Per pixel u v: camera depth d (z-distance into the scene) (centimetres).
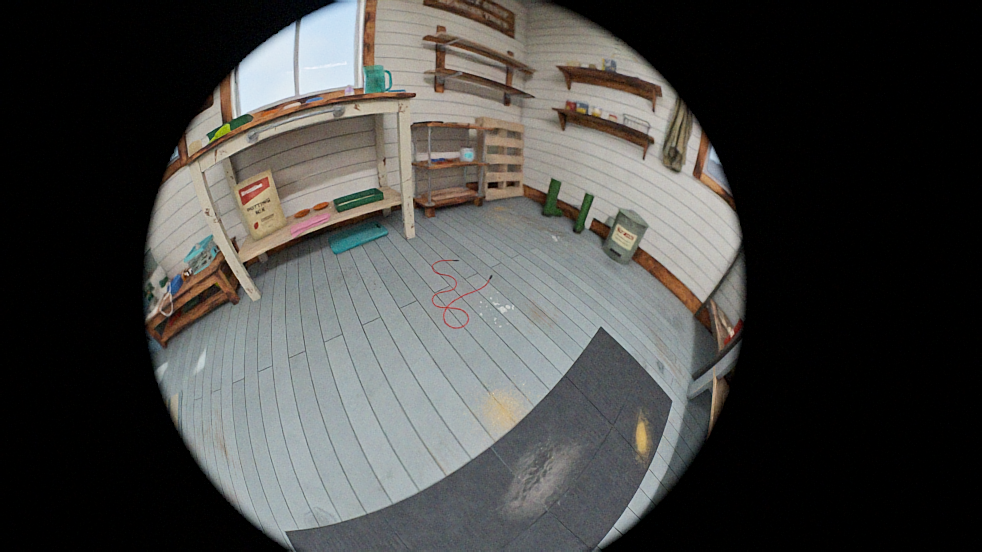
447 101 118.8
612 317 82.6
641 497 20.1
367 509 31.1
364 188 134.0
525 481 37.9
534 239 133.4
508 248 122.4
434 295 90.9
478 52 87.7
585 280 103.2
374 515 29.8
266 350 63.7
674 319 78.8
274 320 75.5
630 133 81.8
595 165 125.1
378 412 54.0
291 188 100.8
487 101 132.7
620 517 18.2
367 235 124.7
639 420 43.4
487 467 42.3
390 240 125.2
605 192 128.9
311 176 105.0
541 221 158.4
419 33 66.7
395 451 45.7
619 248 115.8
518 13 61.9
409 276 100.4
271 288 90.8
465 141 152.4
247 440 35.3
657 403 45.6
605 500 25.9
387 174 137.2
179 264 59.1
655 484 20.9
